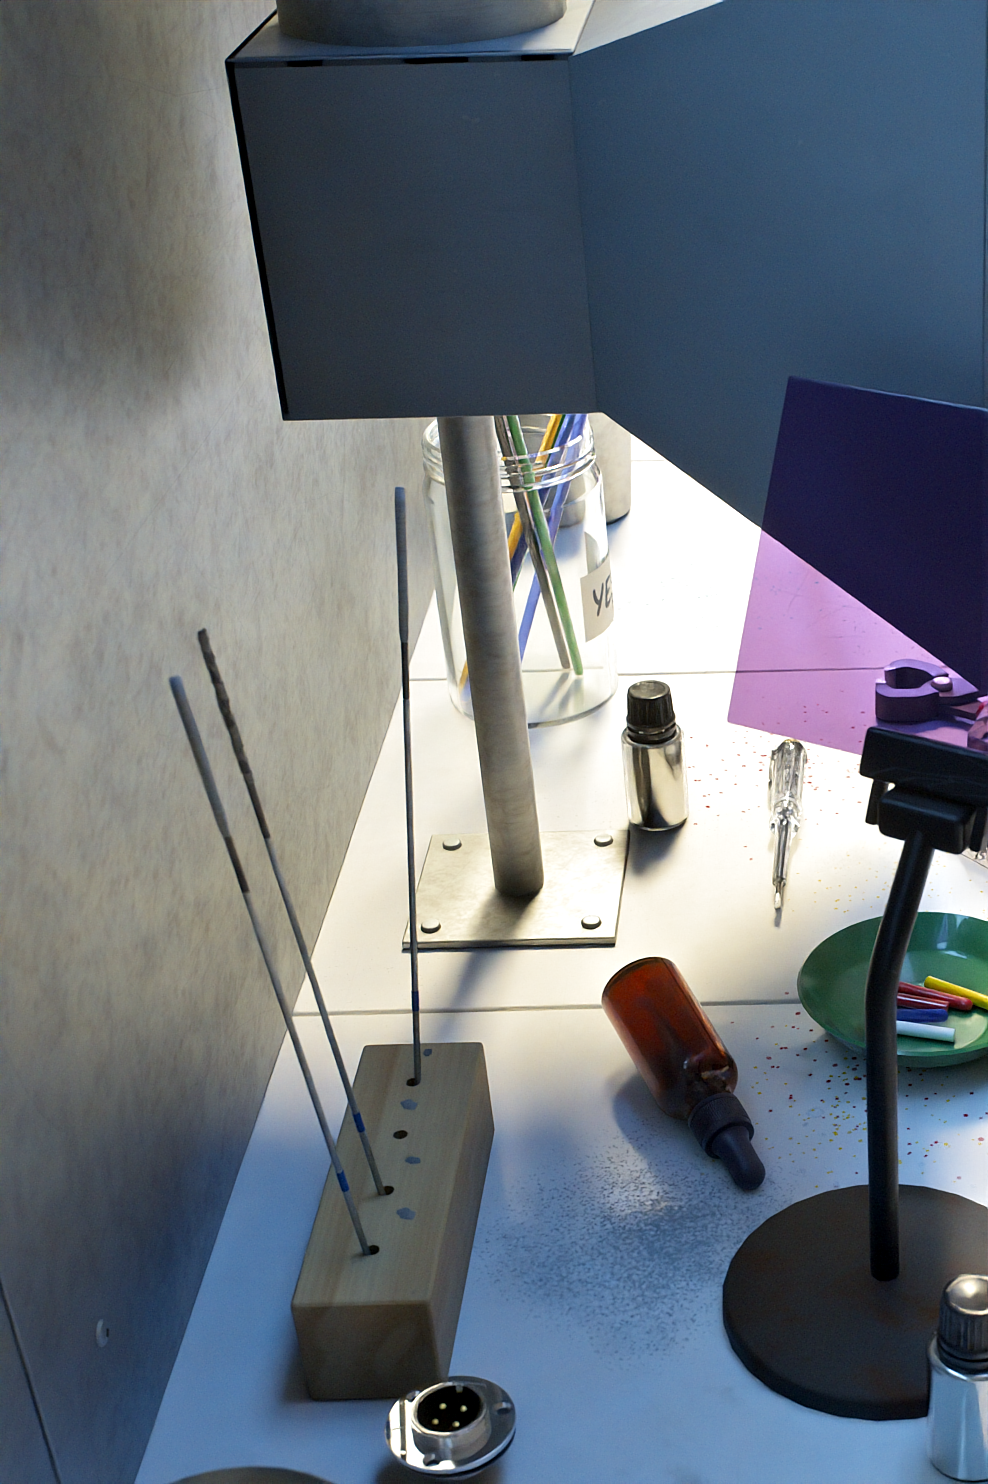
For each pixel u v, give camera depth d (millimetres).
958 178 665
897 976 691
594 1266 781
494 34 760
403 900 985
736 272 737
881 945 689
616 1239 793
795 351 735
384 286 783
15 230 624
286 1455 709
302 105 750
